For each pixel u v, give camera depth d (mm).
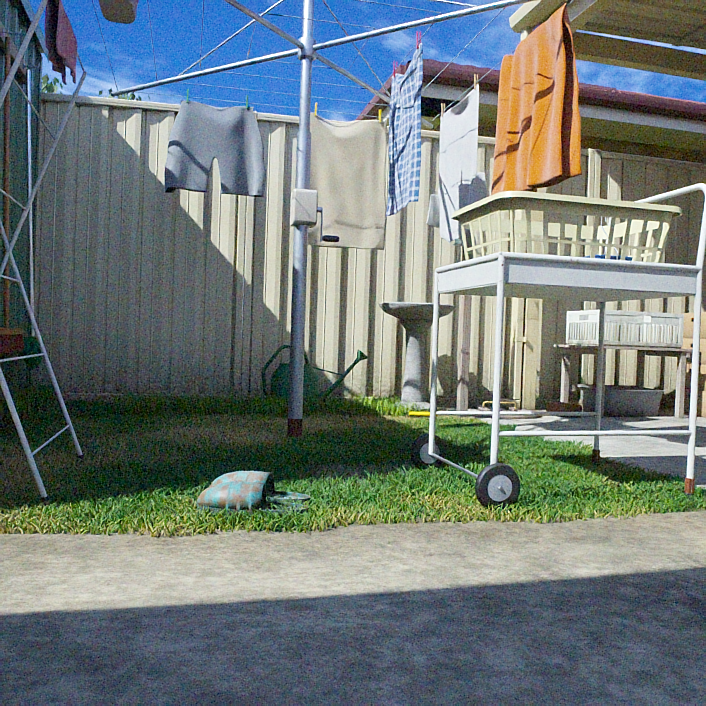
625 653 980
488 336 4645
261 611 1099
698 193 5003
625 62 4646
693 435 1962
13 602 1087
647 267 1912
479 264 1949
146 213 4107
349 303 4414
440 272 2247
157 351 4133
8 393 1667
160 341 4131
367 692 854
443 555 1420
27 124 3323
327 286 4373
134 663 905
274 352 4293
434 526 1641
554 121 2505
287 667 913
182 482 1914
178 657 929
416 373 4117
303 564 1335
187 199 4156
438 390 4567
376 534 1558
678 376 4326
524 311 4537
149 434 2948
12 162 3386
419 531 1594
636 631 1058
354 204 3855
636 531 1641
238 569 1293
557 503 1839
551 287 1874
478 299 4602
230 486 1648
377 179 3887
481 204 1983
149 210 4110
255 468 2171
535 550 1471
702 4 4242
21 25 3419
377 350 4467
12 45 3099
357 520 1642
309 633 1022
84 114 4006
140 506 1651
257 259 4271
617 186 4826
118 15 1968
